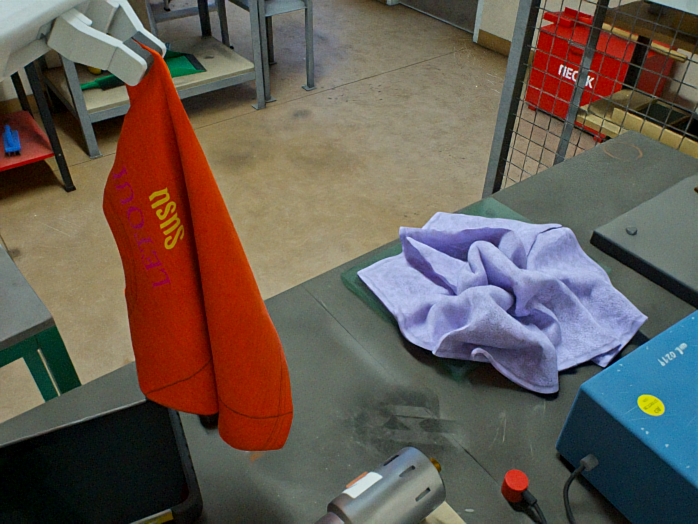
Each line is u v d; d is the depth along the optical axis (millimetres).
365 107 3102
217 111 3039
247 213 2386
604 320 754
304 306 778
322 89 3254
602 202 969
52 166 2621
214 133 2868
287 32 3883
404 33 3906
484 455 619
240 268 432
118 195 407
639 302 795
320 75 3391
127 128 379
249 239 2261
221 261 418
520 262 776
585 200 972
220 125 2929
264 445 523
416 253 795
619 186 1005
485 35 3714
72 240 2238
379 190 2526
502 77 3412
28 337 740
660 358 577
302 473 600
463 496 585
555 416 657
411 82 3341
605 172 1037
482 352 673
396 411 656
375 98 3183
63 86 2759
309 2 2970
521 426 646
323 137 2858
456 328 708
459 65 3530
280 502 577
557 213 944
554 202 966
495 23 3627
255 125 2935
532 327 715
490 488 592
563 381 693
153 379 476
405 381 689
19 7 297
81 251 2191
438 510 561
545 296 734
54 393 1262
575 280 767
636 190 997
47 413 648
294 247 2230
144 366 476
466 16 3887
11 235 2254
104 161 2660
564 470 608
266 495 582
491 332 667
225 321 443
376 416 651
